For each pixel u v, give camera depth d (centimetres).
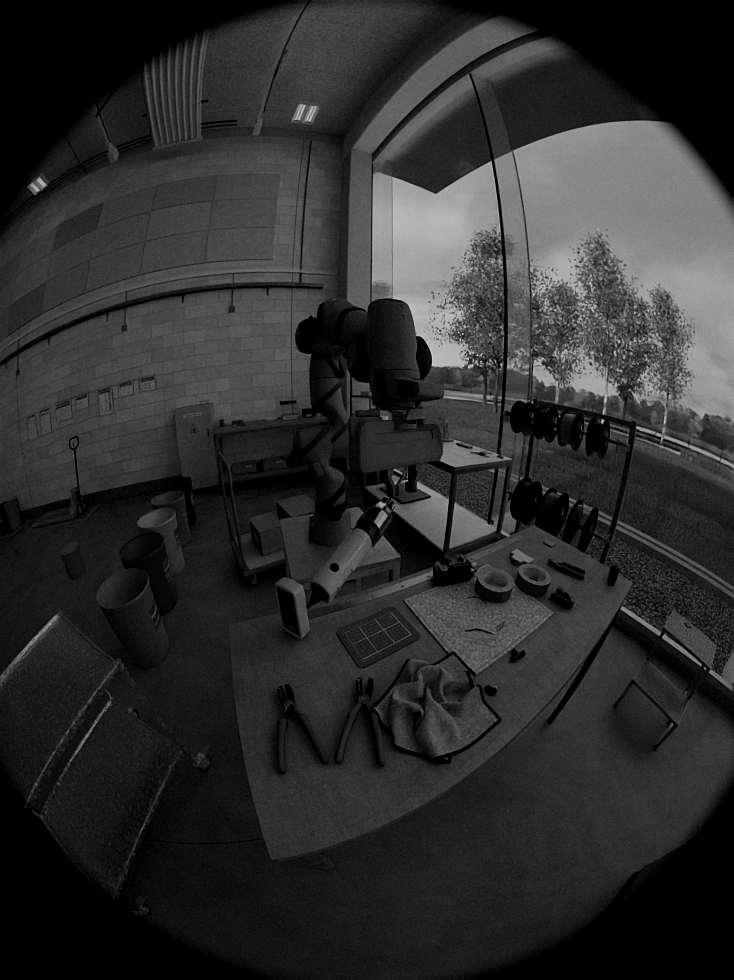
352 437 43.0
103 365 290.6
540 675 49.6
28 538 202.2
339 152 326.6
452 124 218.0
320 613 71.8
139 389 338.1
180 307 331.1
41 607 118.8
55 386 242.5
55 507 290.6
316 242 391.4
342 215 375.3
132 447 358.1
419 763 36.3
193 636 155.0
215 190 270.6
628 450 116.7
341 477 98.2
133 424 349.2
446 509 303.1
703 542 224.6
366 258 396.3
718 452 3497.2
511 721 41.1
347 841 24.0
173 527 205.9
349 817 27.4
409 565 245.3
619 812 37.7
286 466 442.5
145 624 118.7
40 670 32.8
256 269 364.1
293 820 25.8
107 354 289.0
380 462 44.8
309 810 27.9
